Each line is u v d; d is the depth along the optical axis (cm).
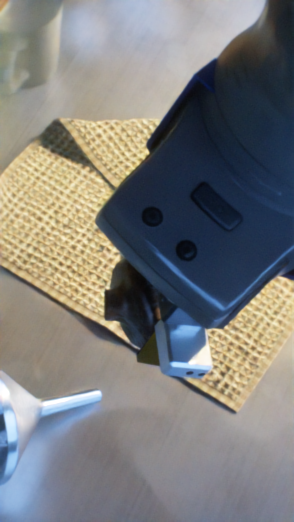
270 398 85.2
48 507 79.8
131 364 86.2
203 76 41.4
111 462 81.9
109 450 82.4
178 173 40.7
